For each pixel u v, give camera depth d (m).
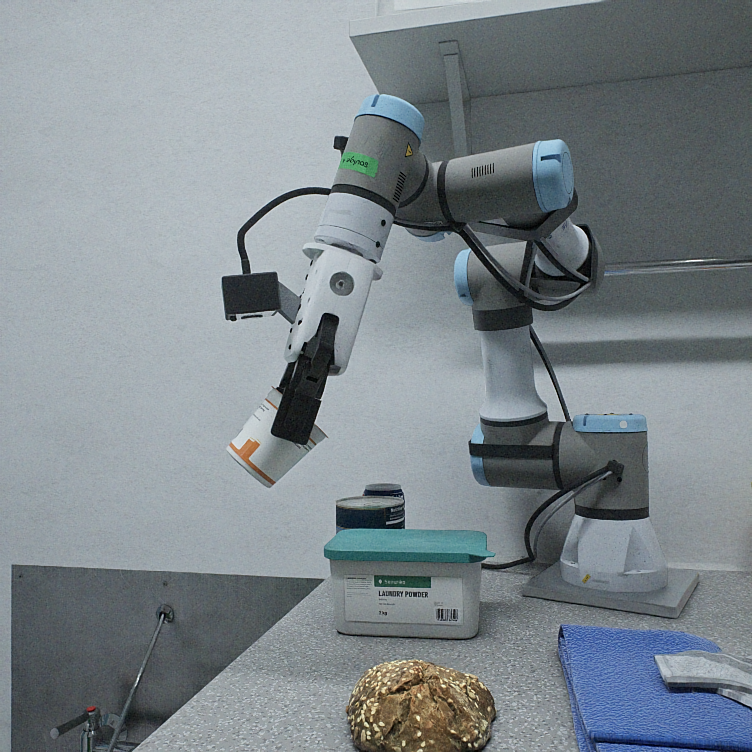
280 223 1.103
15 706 1.189
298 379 0.551
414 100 1.039
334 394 1.075
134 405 1.154
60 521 1.181
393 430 1.052
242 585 1.099
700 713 0.474
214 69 1.136
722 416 0.948
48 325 1.196
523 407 0.867
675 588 0.806
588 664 0.561
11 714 1.191
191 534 1.125
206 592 1.113
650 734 0.446
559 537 0.993
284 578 1.084
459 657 0.639
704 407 0.953
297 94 1.102
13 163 1.221
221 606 1.107
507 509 1.010
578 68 0.945
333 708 0.539
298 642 0.684
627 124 0.986
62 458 1.183
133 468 1.152
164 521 1.136
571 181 0.634
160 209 1.152
